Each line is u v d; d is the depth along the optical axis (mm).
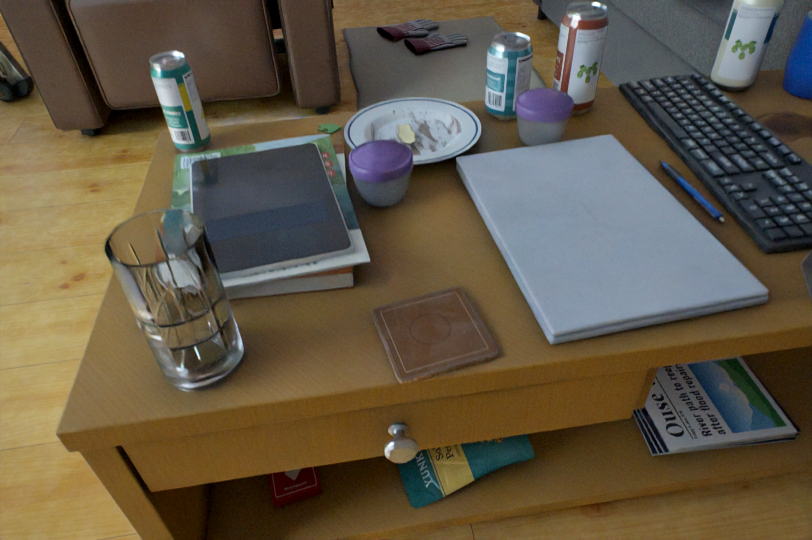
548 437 878
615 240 652
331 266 625
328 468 852
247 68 1705
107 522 921
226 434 563
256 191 722
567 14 840
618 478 826
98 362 572
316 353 571
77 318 1260
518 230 671
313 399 536
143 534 652
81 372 564
